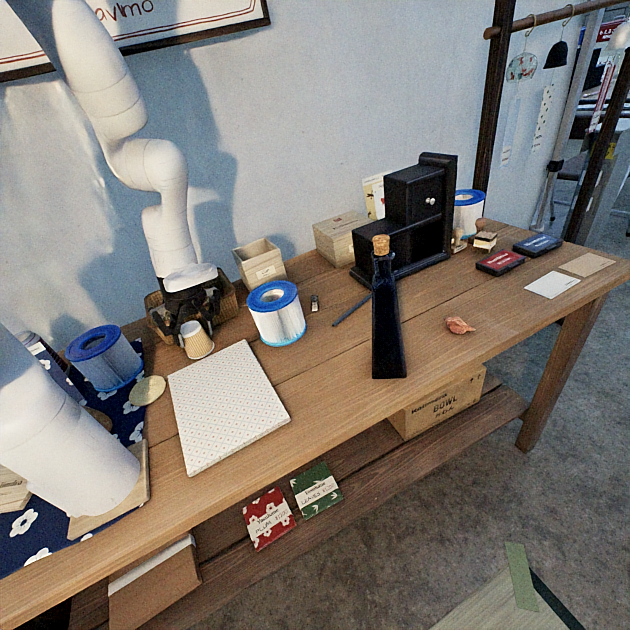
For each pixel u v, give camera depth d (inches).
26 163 27.48
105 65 13.15
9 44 22.06
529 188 55.82
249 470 18.24
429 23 36.03
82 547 16.76
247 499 38.39
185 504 17.45
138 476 18.81
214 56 29.44
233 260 39.96
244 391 22.36
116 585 32.95
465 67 40.24
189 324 26.94
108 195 31.68
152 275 37.23
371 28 33.58
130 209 32.93
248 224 38.73
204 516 17.39
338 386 21.66
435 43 37.34
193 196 34.29
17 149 26.74
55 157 28.67
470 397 40.63
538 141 38.49
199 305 24.38
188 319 28.12
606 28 120.75
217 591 31.93
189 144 31.70
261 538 34.33
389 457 38.92
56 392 14.66
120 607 31.43
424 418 38.67
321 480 37.84
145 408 23.59
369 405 20.01
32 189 28.57
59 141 28.28
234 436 19.65
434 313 25.43
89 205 31.70
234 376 23.71
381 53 35.31
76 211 31.47
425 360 21.91
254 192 37.15
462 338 22.79
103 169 30.37
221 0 25.43
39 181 28.58
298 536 34.27
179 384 24.21
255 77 31.42
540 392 36.57
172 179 17.69
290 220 40.67
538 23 30.26
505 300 24.97
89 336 25.64
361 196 42.67
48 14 11.61
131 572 33.61
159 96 28.85
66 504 16.74
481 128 34.39
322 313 28.36
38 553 16.91
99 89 13.56
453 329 23.11
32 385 14.08
